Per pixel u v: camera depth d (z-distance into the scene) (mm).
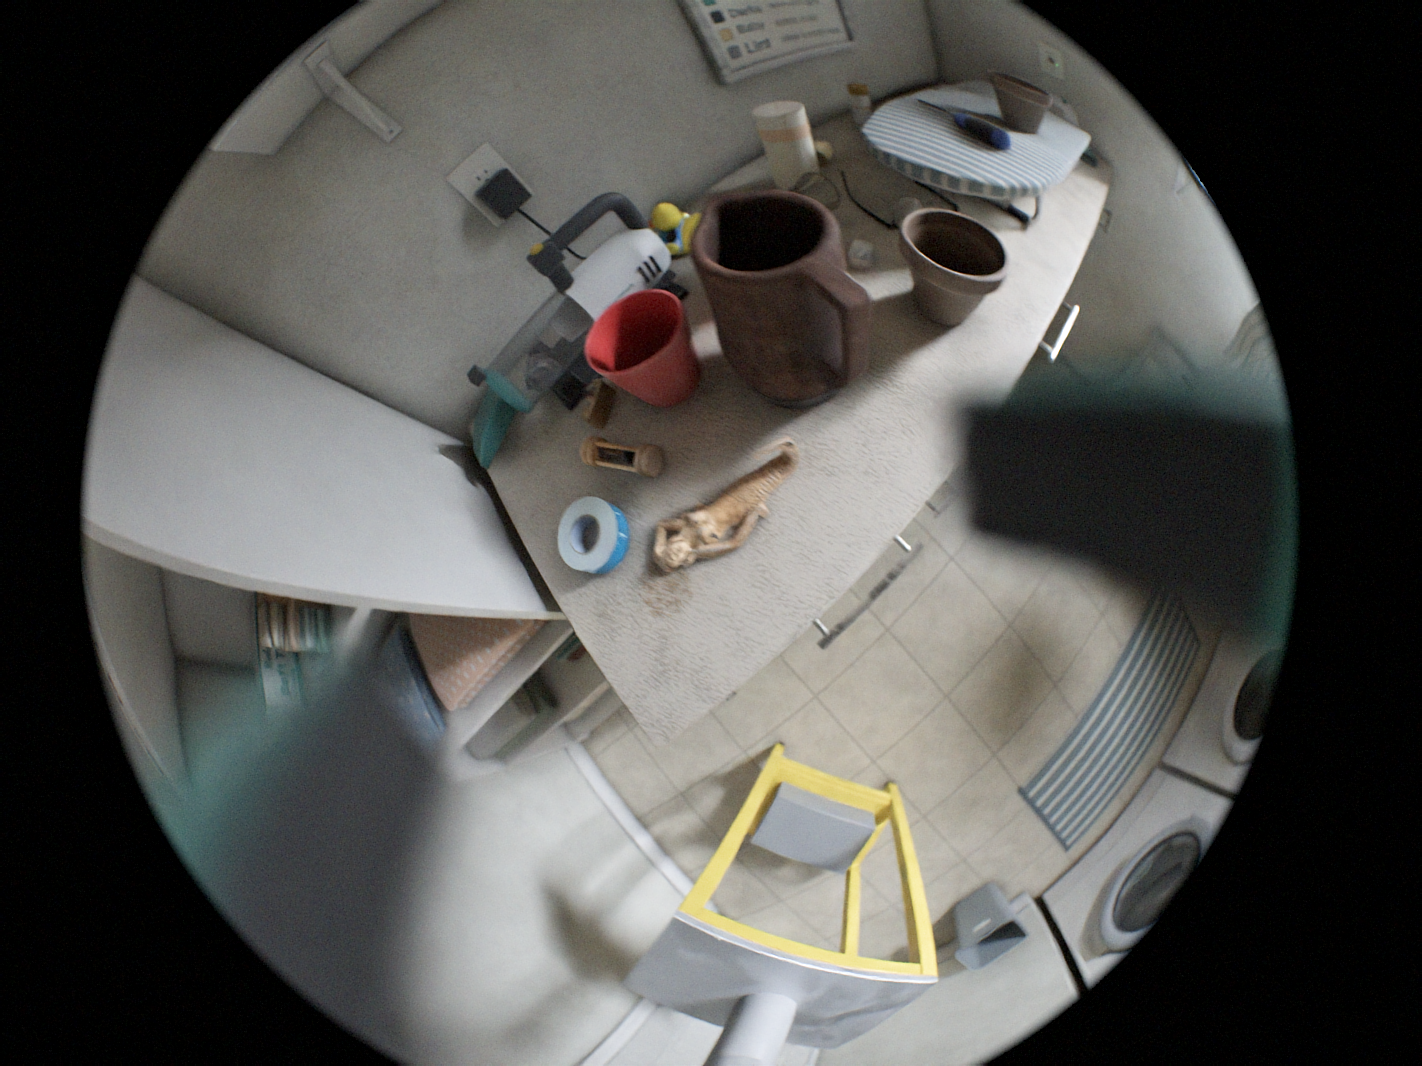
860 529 314
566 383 432
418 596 281
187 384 92
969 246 251
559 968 457
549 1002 331
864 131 280
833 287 187
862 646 1065
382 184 218
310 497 223
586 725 1231
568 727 1256
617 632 379
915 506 299
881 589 373
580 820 1018
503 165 303
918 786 878
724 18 203
